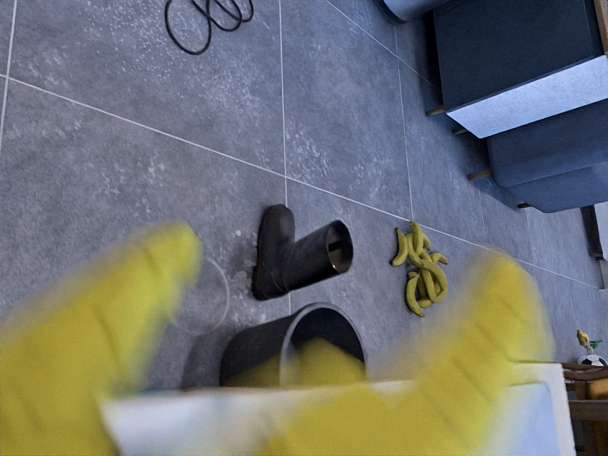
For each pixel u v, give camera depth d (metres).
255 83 1.559
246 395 0.270
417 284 2.068
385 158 2.092
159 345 1.139
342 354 1.326
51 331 0.080
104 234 1.089
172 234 0.110
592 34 1.984
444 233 2.389
